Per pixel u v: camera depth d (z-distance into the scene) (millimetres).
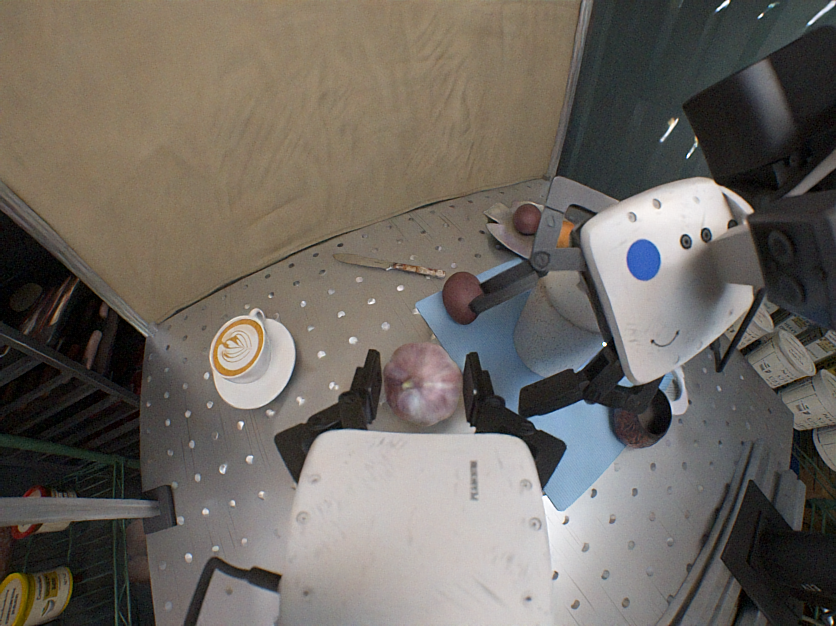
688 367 324
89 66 107
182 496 208
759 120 52
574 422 295
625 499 218
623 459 253
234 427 287
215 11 148
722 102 62
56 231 169
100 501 117
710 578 109
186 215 317
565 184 124
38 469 270
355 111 358
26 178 115
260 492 239
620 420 256
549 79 456
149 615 317
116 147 178
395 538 63
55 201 153
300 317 405
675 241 92
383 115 387
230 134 279
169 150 235
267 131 312
